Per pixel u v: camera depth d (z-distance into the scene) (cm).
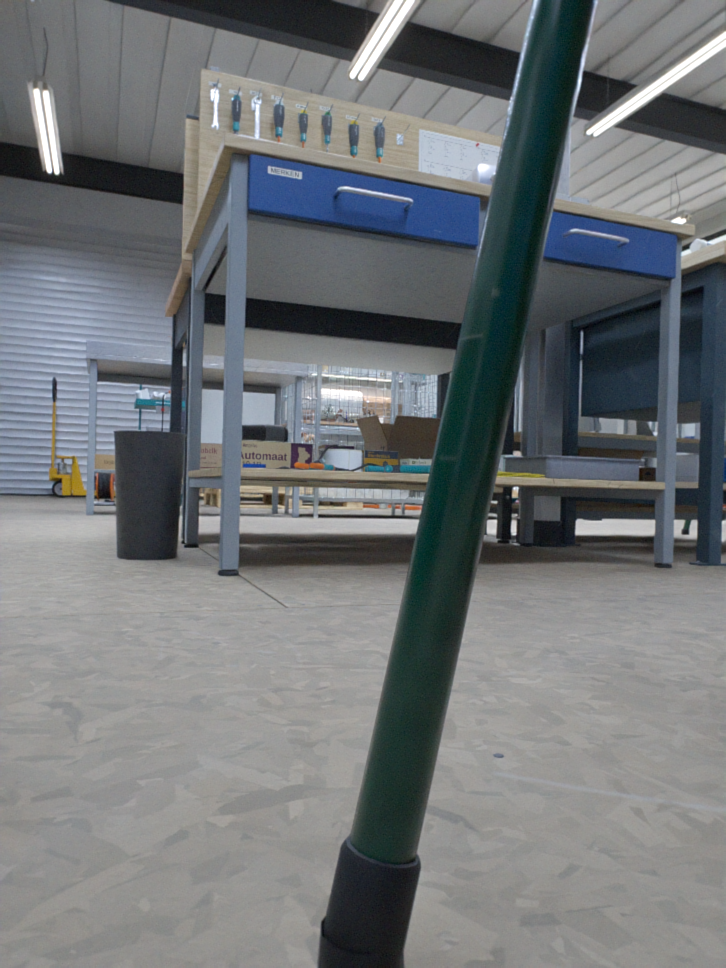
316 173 145.5
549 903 31.8
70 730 52.1
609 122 544.8
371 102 622.6
